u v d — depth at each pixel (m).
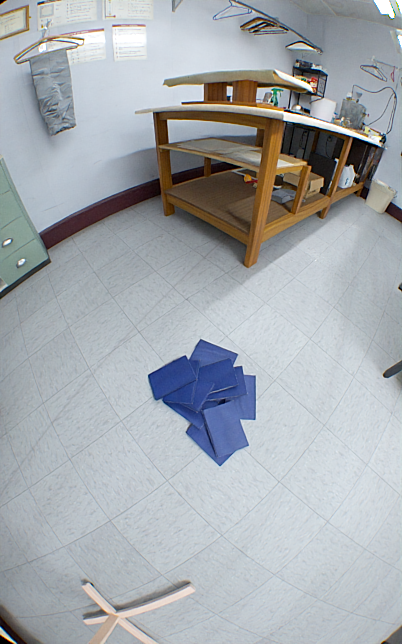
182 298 1.129
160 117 0.960
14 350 0.917
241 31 0.795
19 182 0.931
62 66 0.443
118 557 0.437
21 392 0.790
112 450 0.699
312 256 1.368
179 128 1.487
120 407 0.802
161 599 0.312
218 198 1.333
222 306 1.102
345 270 1.305
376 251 1.491
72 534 0.462
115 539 0.485
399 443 0.660
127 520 0.541
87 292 1.155
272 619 0.242
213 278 1.215
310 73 1.441
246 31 0.804
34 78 0.397
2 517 0.402
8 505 0.454
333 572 0.360
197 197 1.339
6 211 0.813
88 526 0.499
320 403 0.814
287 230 1.544
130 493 0.607
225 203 1.288
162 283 1.190
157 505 0.589
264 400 0.832
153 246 1.389
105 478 0.631
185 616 0.275
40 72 0.387
